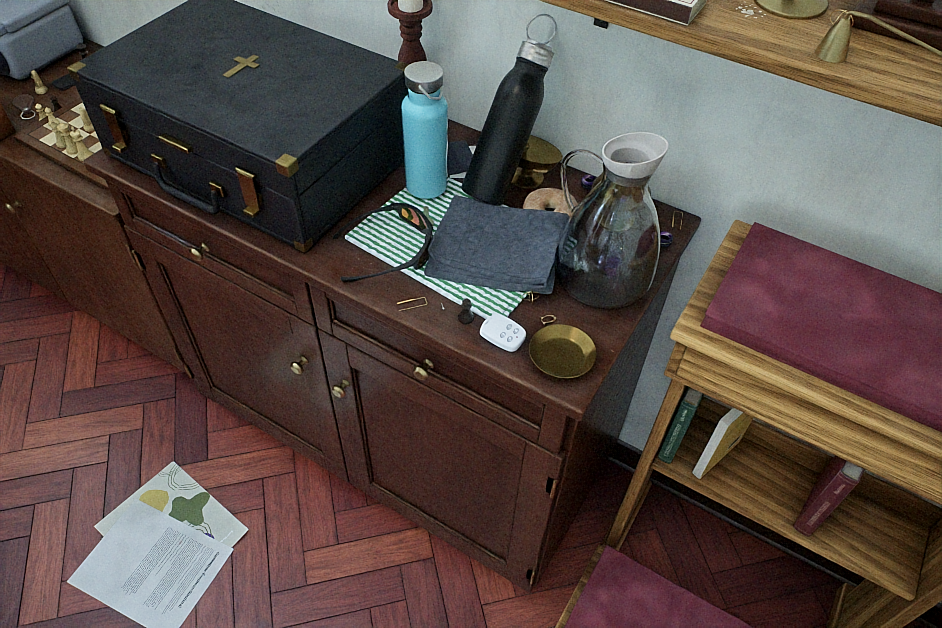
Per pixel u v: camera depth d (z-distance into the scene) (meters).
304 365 1.369
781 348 0.939
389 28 1.314
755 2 0.857
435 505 1.501
